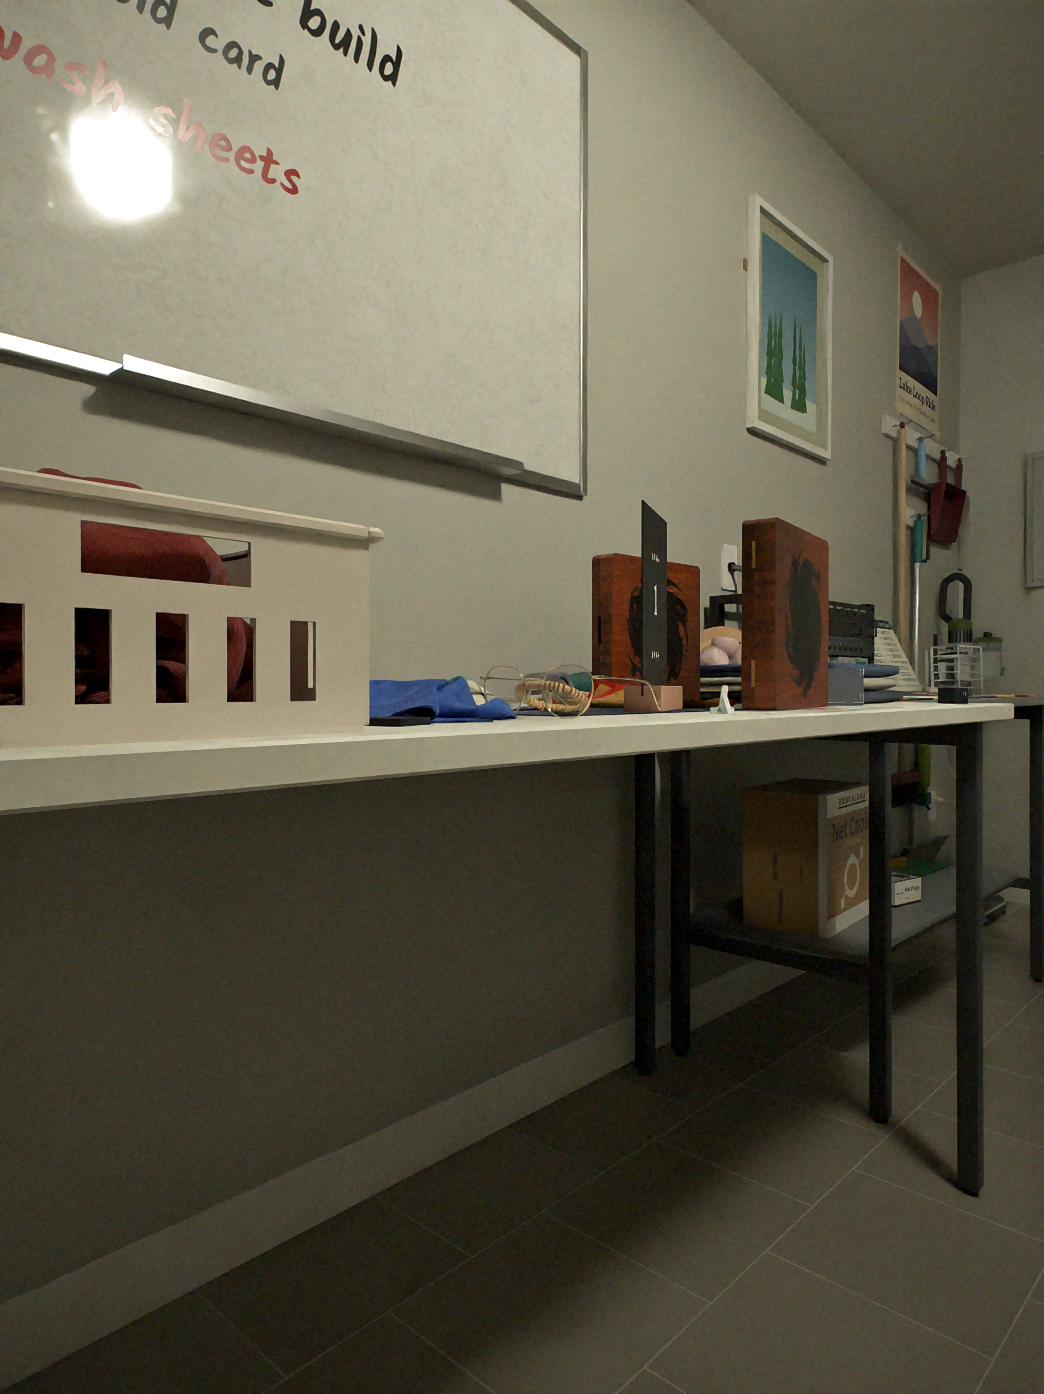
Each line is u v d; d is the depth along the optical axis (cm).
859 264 286.5
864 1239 135.4
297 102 134.8
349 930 143.3
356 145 142.6
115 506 45.5
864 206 288.9
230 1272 127.8
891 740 155.8
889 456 305.5
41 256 108.9
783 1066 196.0
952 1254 132.1
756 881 197.6
